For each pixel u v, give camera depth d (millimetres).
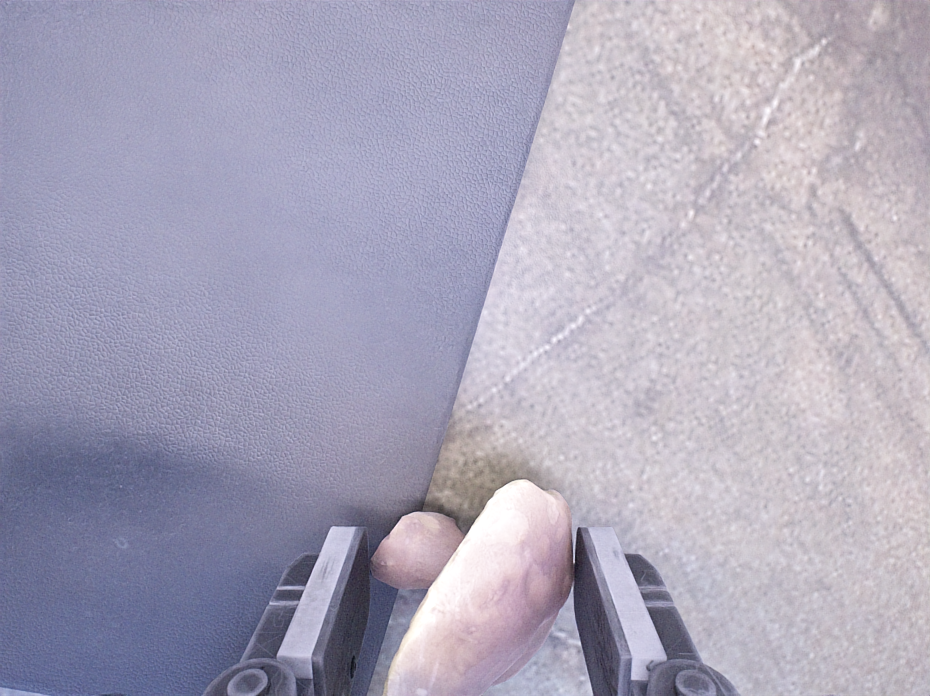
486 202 131
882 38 142
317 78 123
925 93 145
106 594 129
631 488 146
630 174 137
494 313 136
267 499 131
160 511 128
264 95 122
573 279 138
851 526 156
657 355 143
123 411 125
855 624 159
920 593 161
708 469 148
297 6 121
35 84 116
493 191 131
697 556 151
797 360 148
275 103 123
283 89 123
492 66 128
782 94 140
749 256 144
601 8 132
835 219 146
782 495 152
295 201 125
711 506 150
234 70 121
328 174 126
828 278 147
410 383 133
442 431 135
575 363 140
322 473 132
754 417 148
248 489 131
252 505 131
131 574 129
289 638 88
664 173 138
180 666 133
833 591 157
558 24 129
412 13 125
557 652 148
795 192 143
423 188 129
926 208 149
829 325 149
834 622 158
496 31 127
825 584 157
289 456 131
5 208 118
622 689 86
